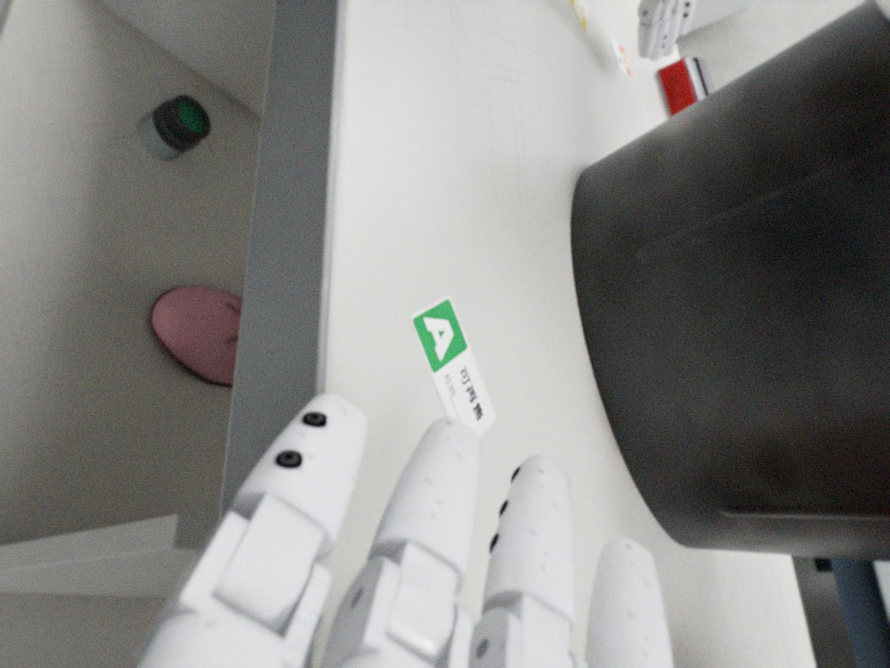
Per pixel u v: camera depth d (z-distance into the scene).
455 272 0.204
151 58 0.601
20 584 0.357
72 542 0.273
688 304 0.255
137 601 0.467
